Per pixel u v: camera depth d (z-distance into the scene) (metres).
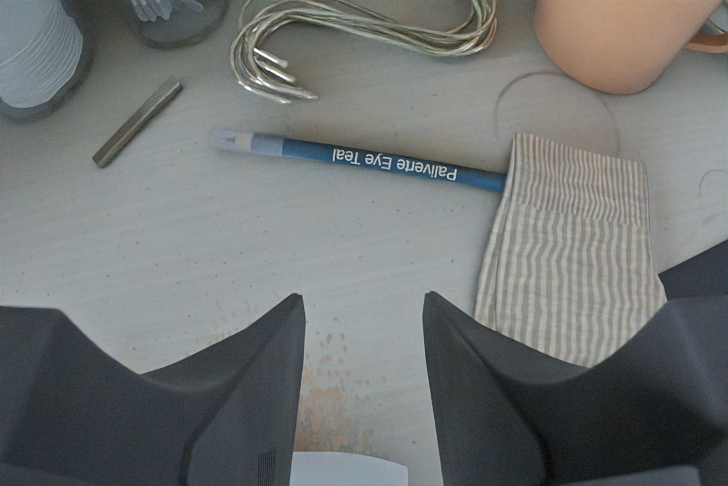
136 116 0.239
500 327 0.208
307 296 0.221
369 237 0.227
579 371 0.072
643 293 0.208
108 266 0.225
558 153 0.223
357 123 0.241
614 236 0.216
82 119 0.246
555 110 0.243
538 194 0.217
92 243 0.228
